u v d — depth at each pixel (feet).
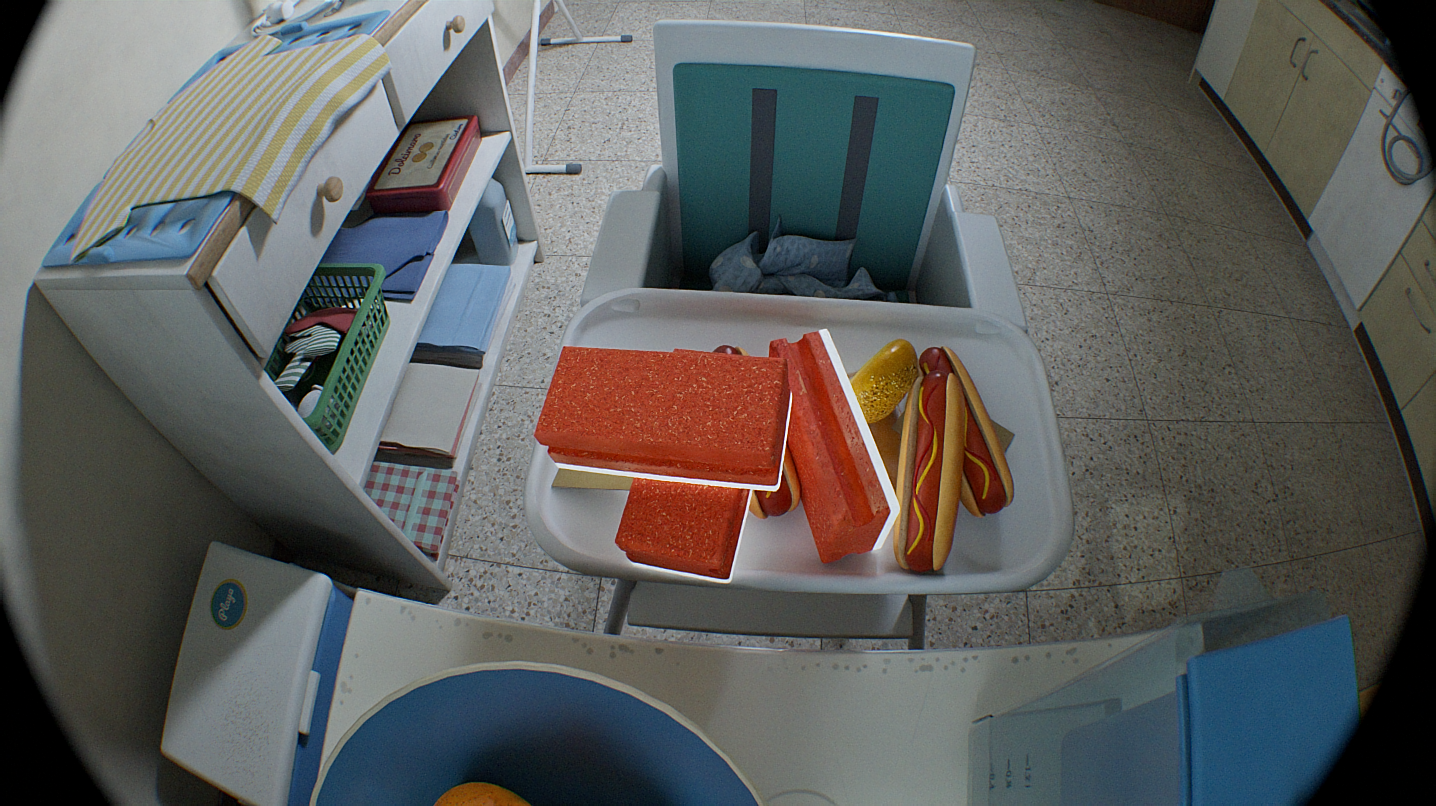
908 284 2.767
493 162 4.221
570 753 1.106
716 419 1.301
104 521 2.161
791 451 1.597
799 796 1.141
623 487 1.507
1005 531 1.527
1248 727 0.467
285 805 2.040
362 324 2.964
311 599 2.639
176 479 2.767
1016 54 7.928
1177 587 3.593
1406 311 3.810
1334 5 4.111
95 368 2.154
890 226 2.458
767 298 1.934
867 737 1.213
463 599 3.770
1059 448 1.610
